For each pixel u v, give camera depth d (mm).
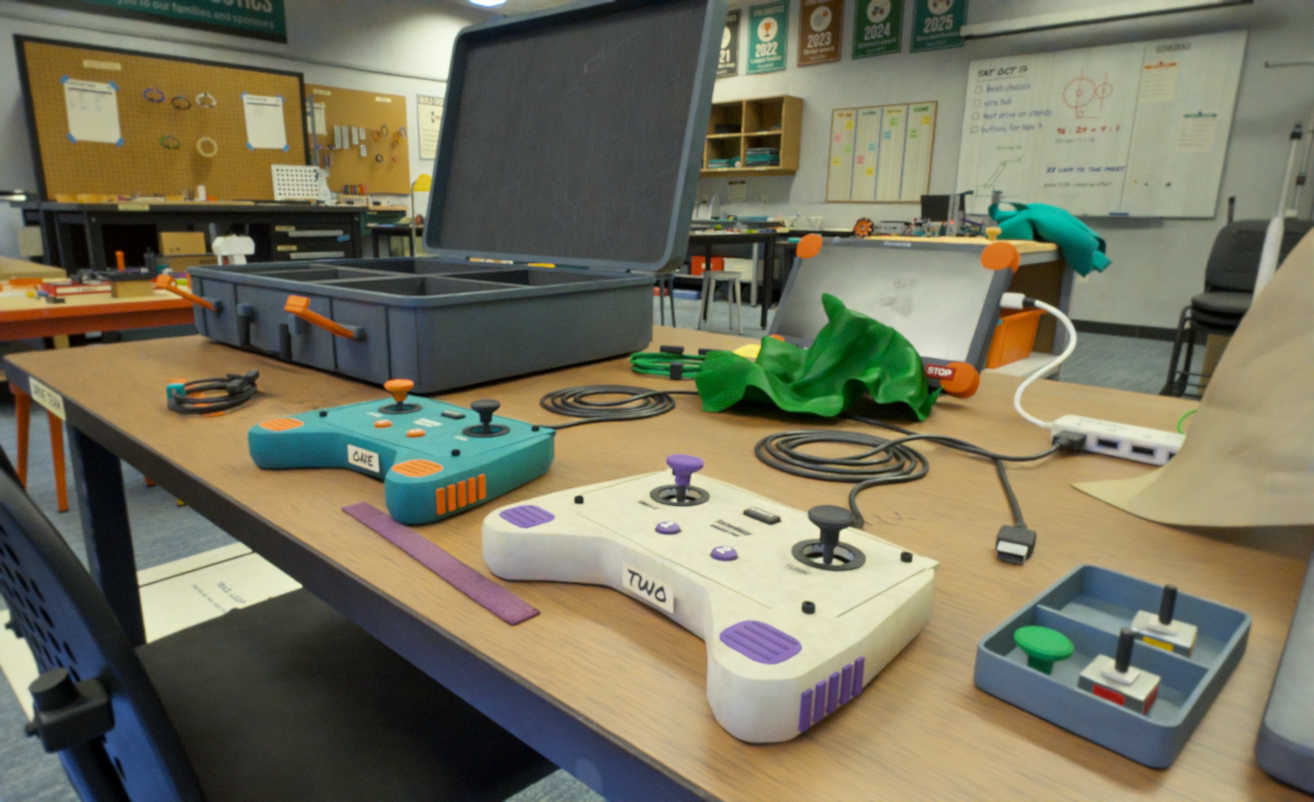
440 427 492
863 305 750
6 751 1325
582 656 290
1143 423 626
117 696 441
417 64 7742
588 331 804
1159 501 439
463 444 457
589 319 802
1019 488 474
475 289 831
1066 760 239
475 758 651
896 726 253
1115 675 260
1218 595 344
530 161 1078
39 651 511
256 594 1861
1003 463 521
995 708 263
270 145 4550
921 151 6756
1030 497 459
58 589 416
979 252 695
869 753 241
